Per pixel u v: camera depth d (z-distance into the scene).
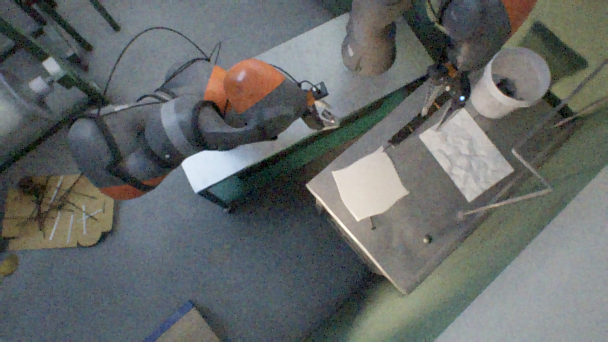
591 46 1.232
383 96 1.639
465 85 0.906
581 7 1.173
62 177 2.205
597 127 1.211
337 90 1.641
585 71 1.310
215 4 2.489
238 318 2.032
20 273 2.087
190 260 2.104
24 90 1.693
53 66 1.725
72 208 2.167
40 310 2.042
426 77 1.741
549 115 0.900
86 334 2.014
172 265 2.097
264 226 2.148
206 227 2.147
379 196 1.382
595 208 0.755
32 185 2.149
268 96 0.804
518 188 1.316
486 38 0.775
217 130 0.831
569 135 1.375
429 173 1.403
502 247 0.961
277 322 2.028
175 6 2.486
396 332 1.028
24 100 1.642
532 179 1.277
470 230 1.294
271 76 0.813
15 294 2.061
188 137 0.840
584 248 0.661
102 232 2.140
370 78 1.654
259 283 2.075
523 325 0.605
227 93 0.829
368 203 1.376
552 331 0.539
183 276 2.084
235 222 2.153
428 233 1.351
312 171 2.223
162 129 0.836
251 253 2.113
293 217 2.160
